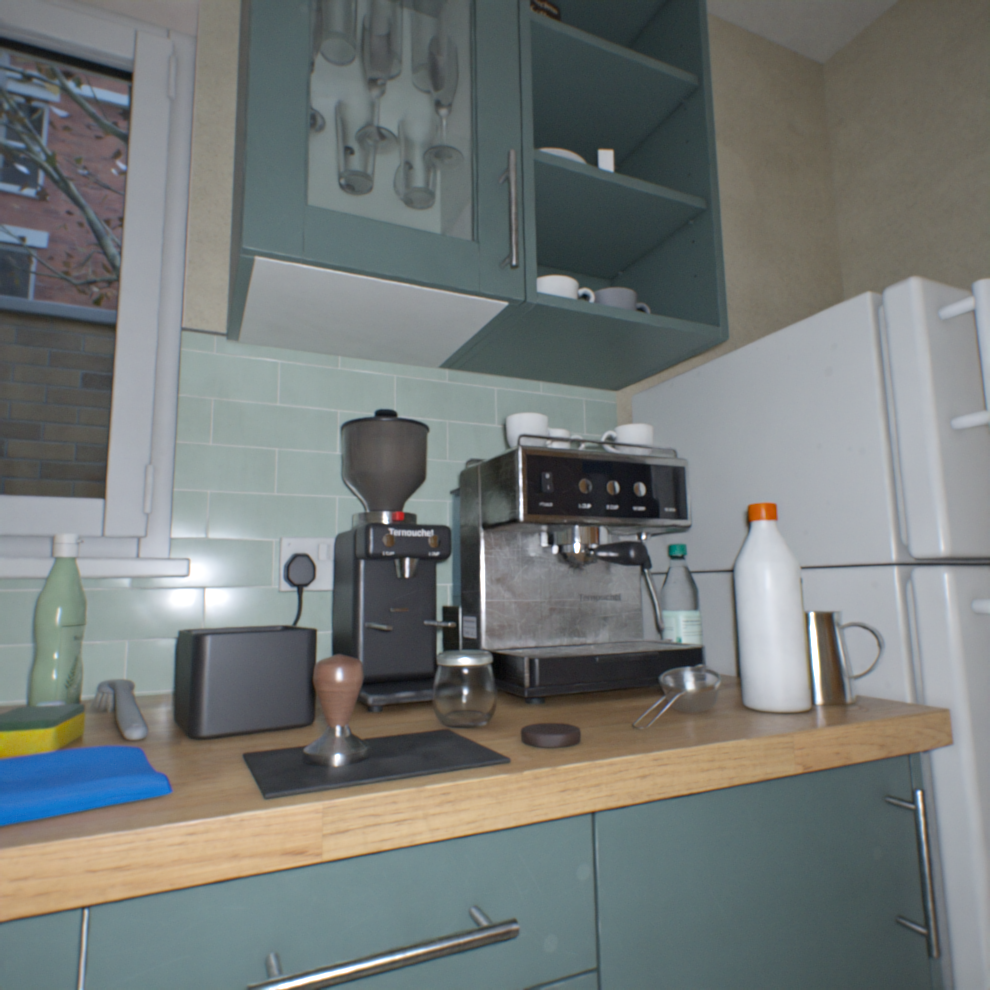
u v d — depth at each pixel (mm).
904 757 779
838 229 1785
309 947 486
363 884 507
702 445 1173
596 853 595
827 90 1836
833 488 930
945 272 1523
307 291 897
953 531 797
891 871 745
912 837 767
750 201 1653
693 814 643
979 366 867
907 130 1620
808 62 1827
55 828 421
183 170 1206
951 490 806
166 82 1193
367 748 565
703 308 1130
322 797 475
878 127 1691
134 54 1180
